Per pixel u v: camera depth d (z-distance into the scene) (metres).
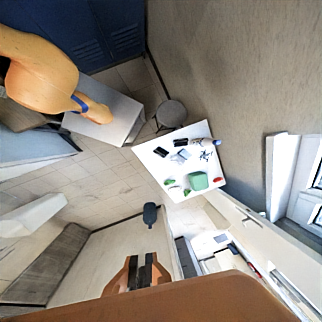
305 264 0.354
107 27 0.555
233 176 0.833
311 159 0.383
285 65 0.272
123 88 0.937
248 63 0.335
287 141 0.369
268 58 0.290
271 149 0.384
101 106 0.479
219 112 0.563
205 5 0.342
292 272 0.493
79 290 0.965
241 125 0.492
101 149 1.152
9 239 0.993
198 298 0.055
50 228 1.301
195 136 0.538
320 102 0.258
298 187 0.486
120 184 1.414
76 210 1.487
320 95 0.252
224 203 0.766
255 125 0.434
